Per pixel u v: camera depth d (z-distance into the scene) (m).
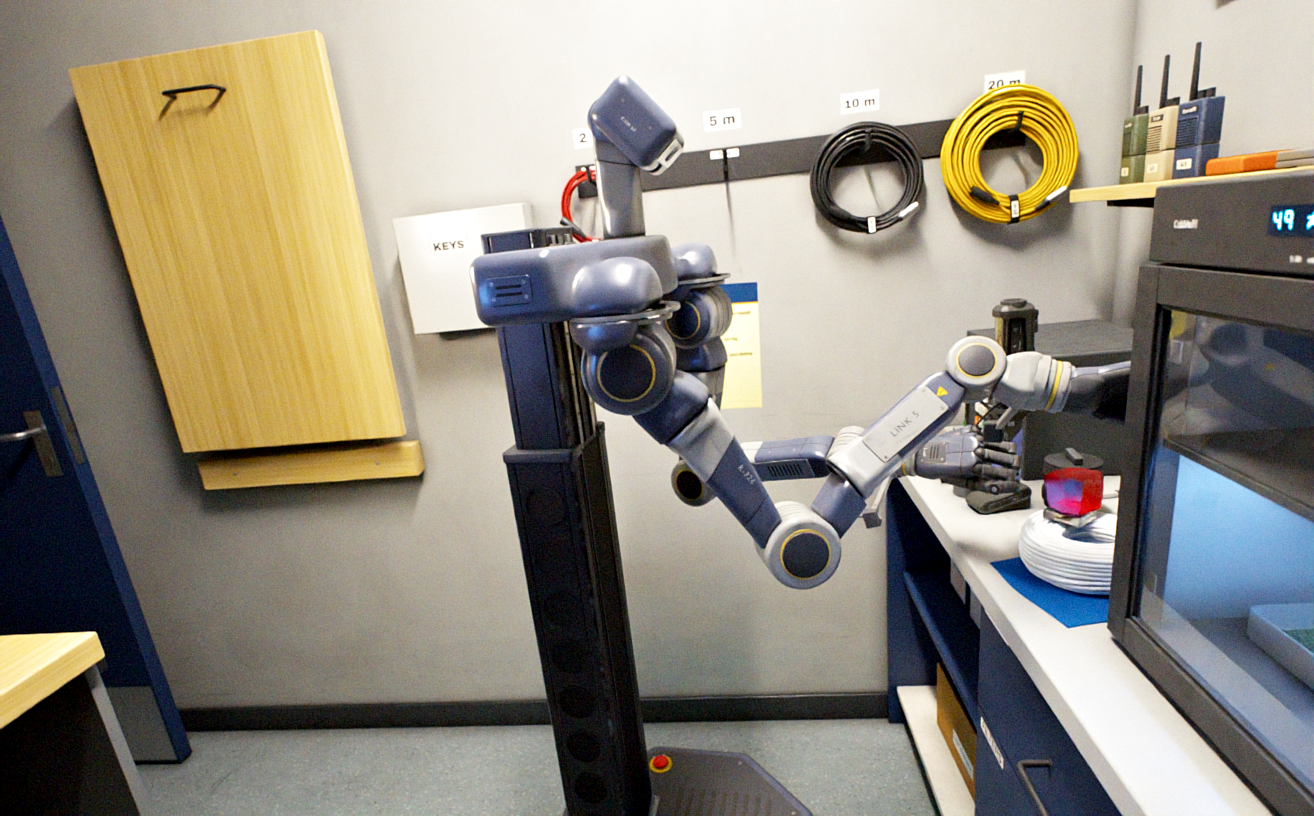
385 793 1.828
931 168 1.495
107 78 1.546
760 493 0.813
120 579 1.868
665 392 0.778
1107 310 1.542
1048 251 1.519
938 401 0.819
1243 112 1.113
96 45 1.597
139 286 1.677
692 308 1.139
